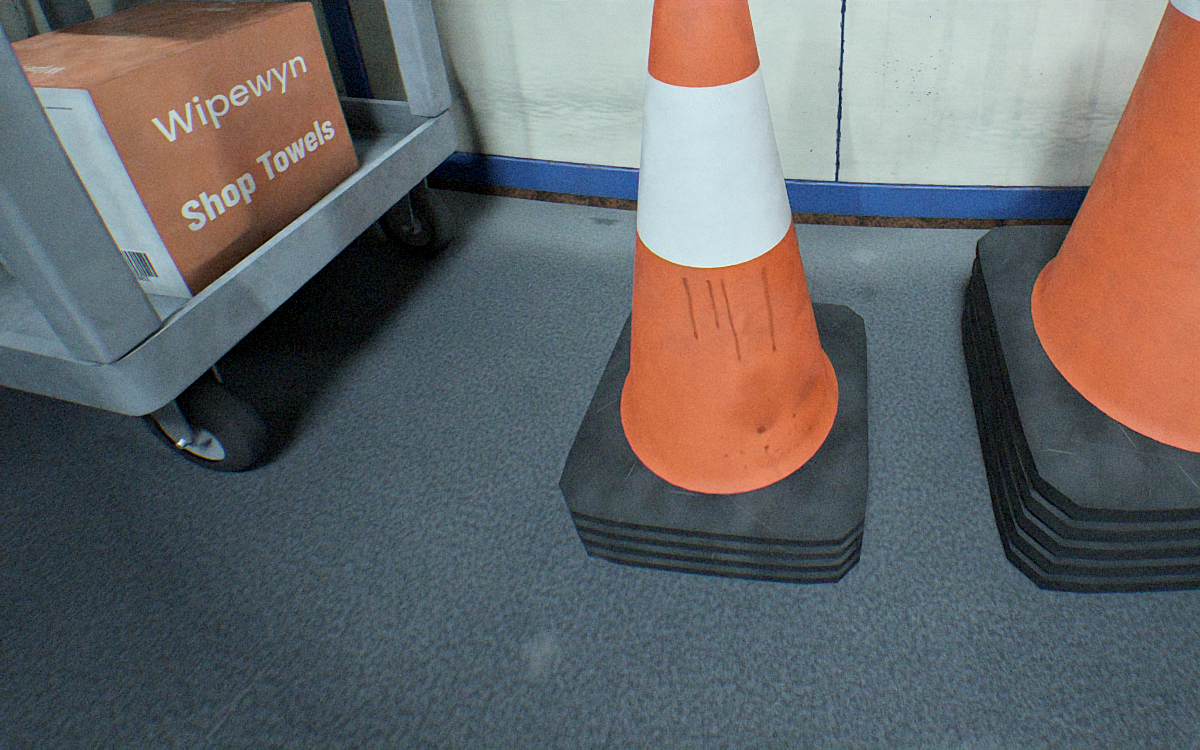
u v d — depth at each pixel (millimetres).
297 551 417
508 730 331
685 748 331
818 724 347
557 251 829
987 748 334
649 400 445
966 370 657
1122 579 416
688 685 365
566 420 571
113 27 518
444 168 933
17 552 380
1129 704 352
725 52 374
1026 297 579
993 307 575
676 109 376
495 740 325
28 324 416
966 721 348
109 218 431
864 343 598
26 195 297
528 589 416
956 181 893
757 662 381
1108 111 839
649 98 391
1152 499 376
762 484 441
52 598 357
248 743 305
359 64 870
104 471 451
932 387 635
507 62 859
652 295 418
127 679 323
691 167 382
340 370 594
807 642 395
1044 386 473
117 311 346
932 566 450
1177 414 416
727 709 353
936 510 498
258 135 544
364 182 598
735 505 423
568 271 791
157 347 372
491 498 484
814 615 414
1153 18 785
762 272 415
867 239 893
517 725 334
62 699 308
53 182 311
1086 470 398
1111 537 388
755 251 409
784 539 405
